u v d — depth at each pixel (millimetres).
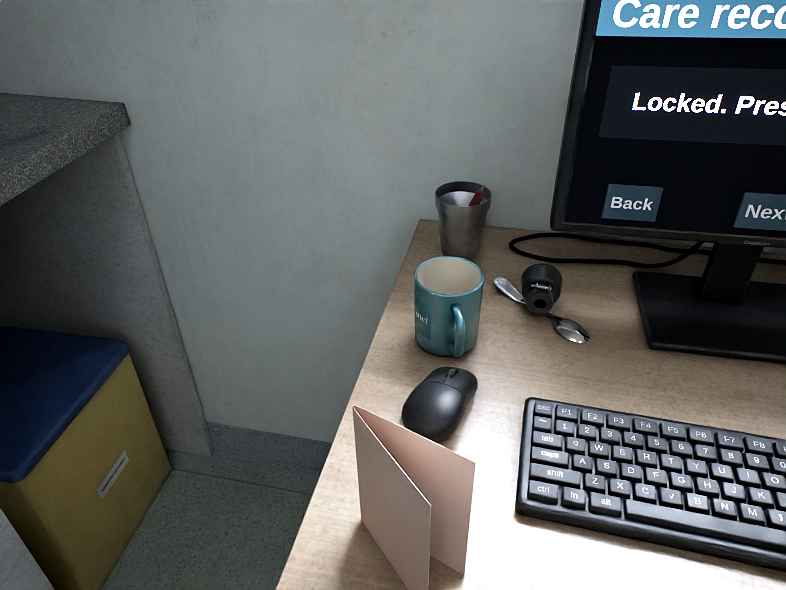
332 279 1125
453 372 649
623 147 670
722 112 635
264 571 1280
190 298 1239
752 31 595
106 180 1078
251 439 1474
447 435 604
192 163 1044
